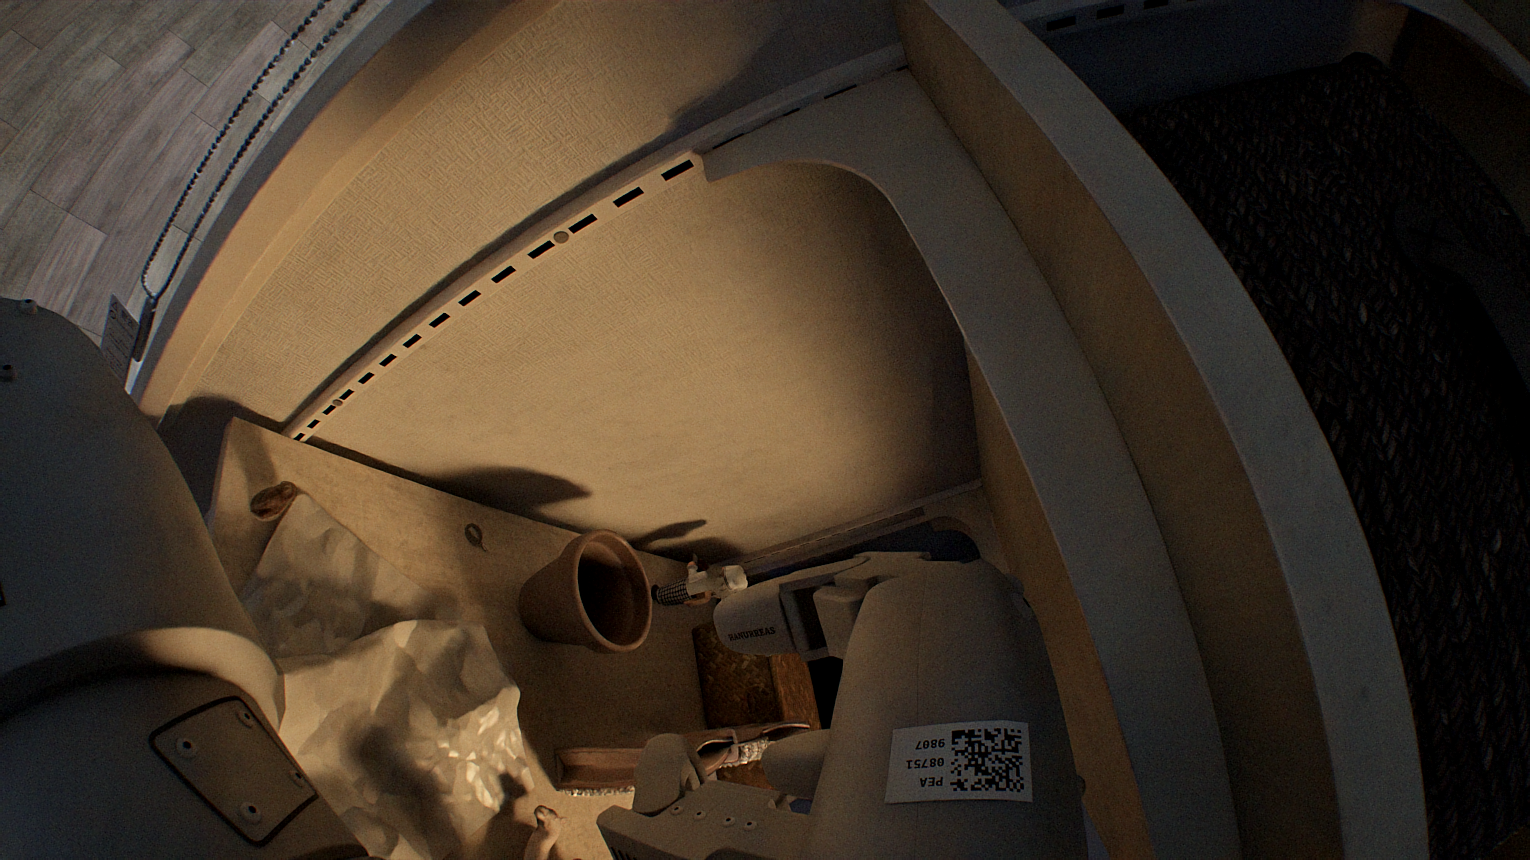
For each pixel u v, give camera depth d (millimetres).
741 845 82
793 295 337
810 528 841
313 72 1037
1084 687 303
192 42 634
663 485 567
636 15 160
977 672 74
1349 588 58
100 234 489
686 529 717
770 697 689
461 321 283
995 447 442
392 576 357
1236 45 184
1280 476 67
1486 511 93
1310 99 155
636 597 528
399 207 202
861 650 92
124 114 500
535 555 528
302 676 231
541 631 467
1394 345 123
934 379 480
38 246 360
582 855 420
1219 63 196
